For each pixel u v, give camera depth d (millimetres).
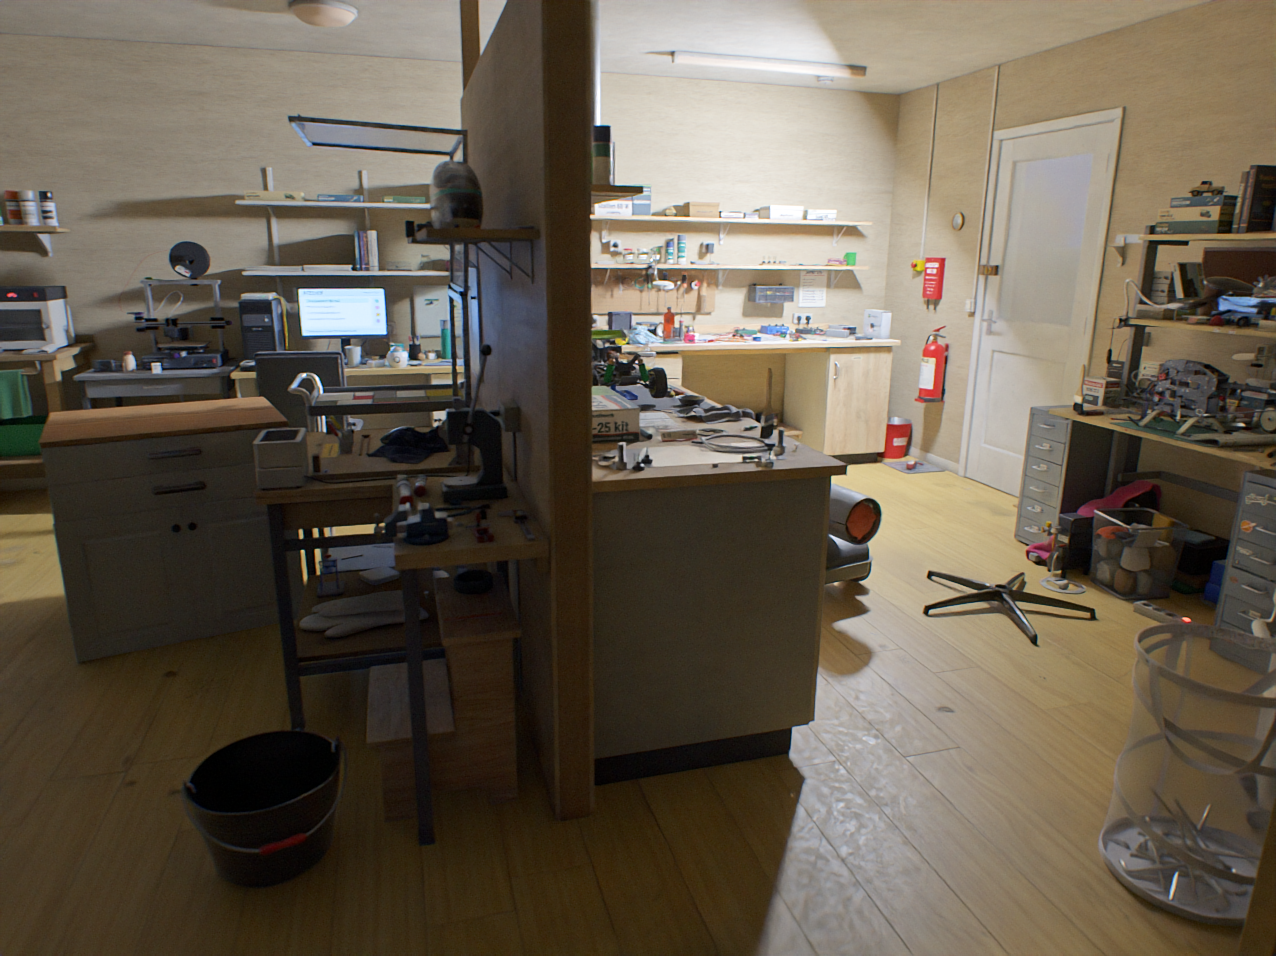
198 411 3239
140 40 4539
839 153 5868
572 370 1841
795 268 5720
